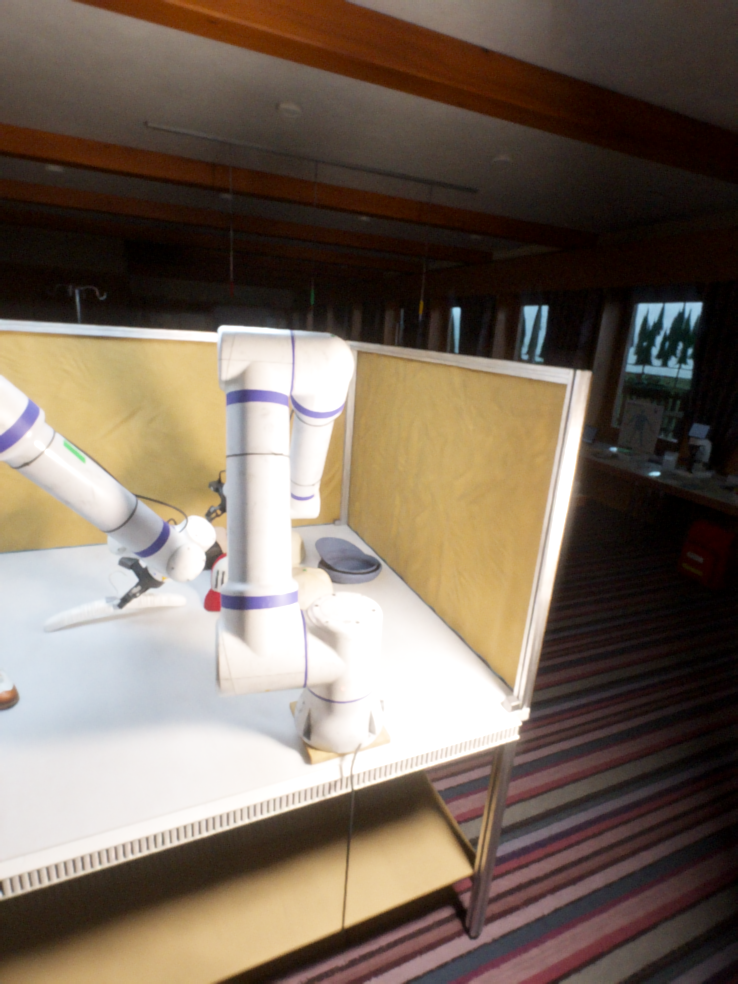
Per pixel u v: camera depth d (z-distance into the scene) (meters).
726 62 2.076
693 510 4.433
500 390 1.317
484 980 1.407
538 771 2.107
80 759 1.038
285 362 1.052
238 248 7.441
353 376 2.180
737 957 1.504
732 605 3.626
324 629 1.026
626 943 1.519
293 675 1.015
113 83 2.661
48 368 1.769
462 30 1.986
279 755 1.082
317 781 1.030
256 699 1.238
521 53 2.116
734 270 4.009
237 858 1.450
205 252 8.924
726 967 1.477
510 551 1.312
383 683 1.326
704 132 2.629
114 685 1.251
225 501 1.687
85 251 6.924
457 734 1.177
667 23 1.856
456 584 1.553
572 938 1.522
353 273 10.024
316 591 1.582
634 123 2.455
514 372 1.208
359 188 4.308
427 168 3.665
